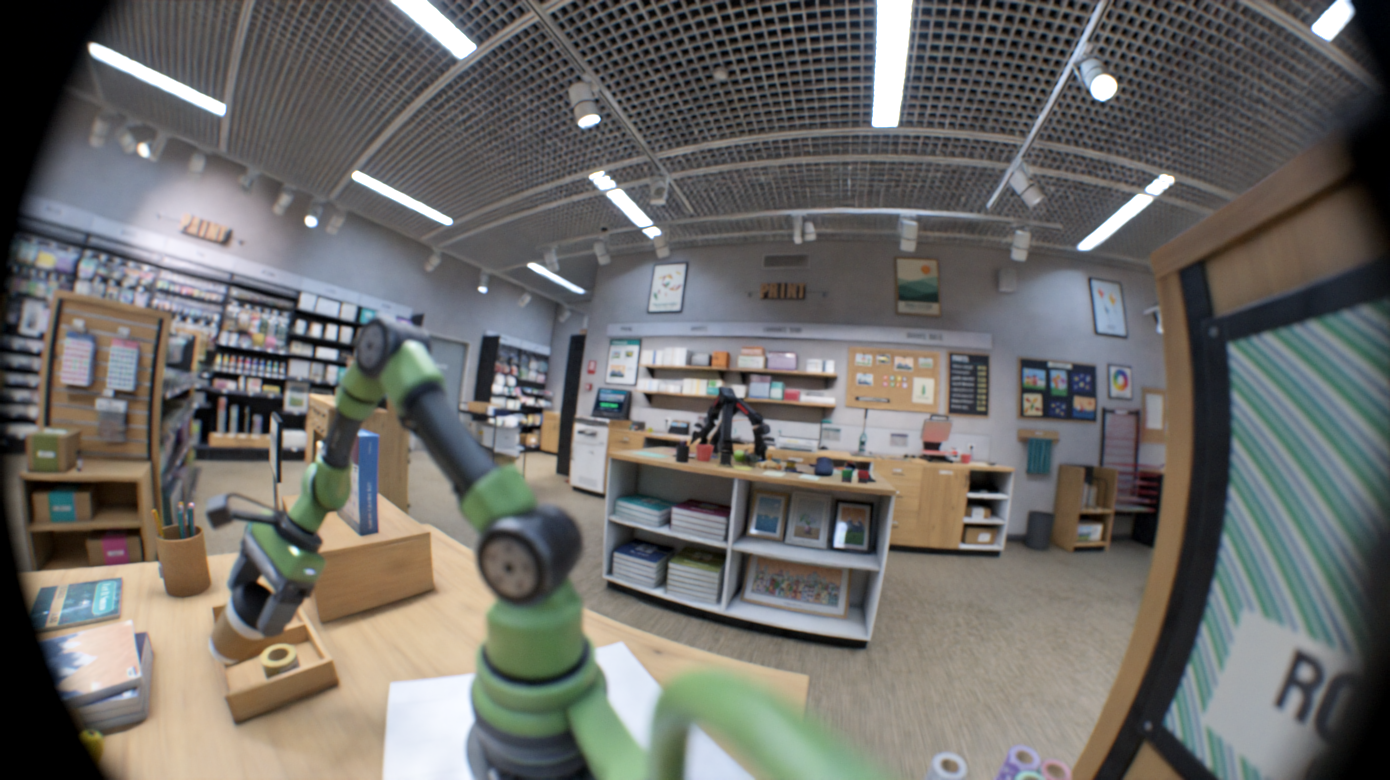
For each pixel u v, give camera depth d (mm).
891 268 3770
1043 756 596
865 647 1472
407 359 252
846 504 1830
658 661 478
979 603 1825
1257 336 99
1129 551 2187
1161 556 184
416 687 271
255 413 2123
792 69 1767
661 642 533
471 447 258
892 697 1094
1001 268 3346
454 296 5057
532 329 6975
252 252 1892
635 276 4837
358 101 1528
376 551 414
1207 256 145
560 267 5556
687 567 1781
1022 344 3216
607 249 2982
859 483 1629
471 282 5355
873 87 1789
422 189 2946
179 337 898
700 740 313
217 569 226
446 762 191
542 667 217
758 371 3933
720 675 106
